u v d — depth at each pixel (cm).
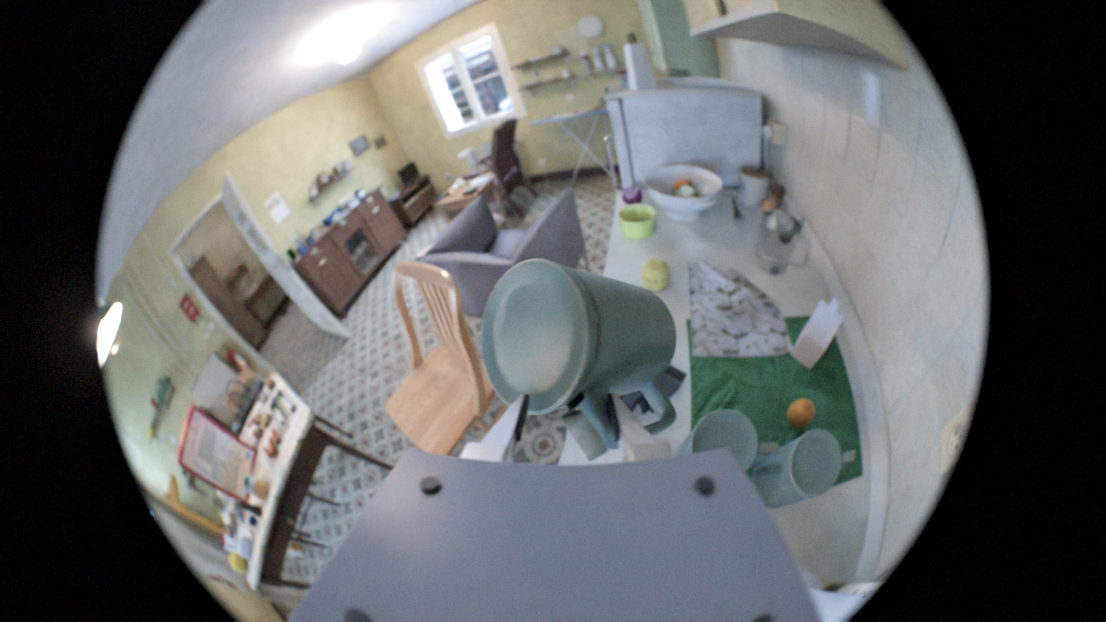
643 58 64.1
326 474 128.8
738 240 61.8
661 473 6.5
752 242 59.7
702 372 42.4
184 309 95.3
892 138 11.4
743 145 70.0
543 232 124.7
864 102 14.8
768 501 21.0
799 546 14.5
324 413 171.2
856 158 24.1
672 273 61.0
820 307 30.2
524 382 15.1
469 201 223.4
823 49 18.1
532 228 126.4
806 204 50.3
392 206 352.2
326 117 232.3
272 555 34.0
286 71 105.8
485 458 8.6
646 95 70.9
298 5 43.2
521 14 192.8
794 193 56.3
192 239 180.9
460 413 98.8
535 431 129.4
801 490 15.3
